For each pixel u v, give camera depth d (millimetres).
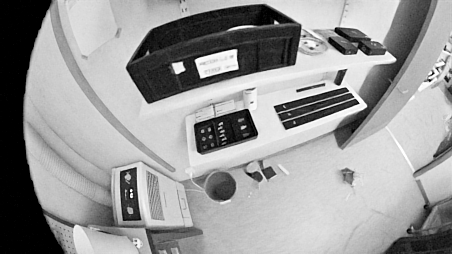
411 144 1702
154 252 357
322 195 1362
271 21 402
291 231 1150
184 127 765
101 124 460
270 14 384
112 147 600
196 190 1331
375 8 557
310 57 421
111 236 238
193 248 964
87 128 410
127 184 636
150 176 796
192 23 367
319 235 1113
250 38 276
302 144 1651
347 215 1216
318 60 414
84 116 362
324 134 1705
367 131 1473
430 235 484
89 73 280
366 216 1183
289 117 699
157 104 296
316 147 1691
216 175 1277
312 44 442
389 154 1621
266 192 1381
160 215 697
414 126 1915
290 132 663
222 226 1148
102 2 156
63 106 230
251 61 331
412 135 1802
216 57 288
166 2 302
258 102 759
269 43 310
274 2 443
